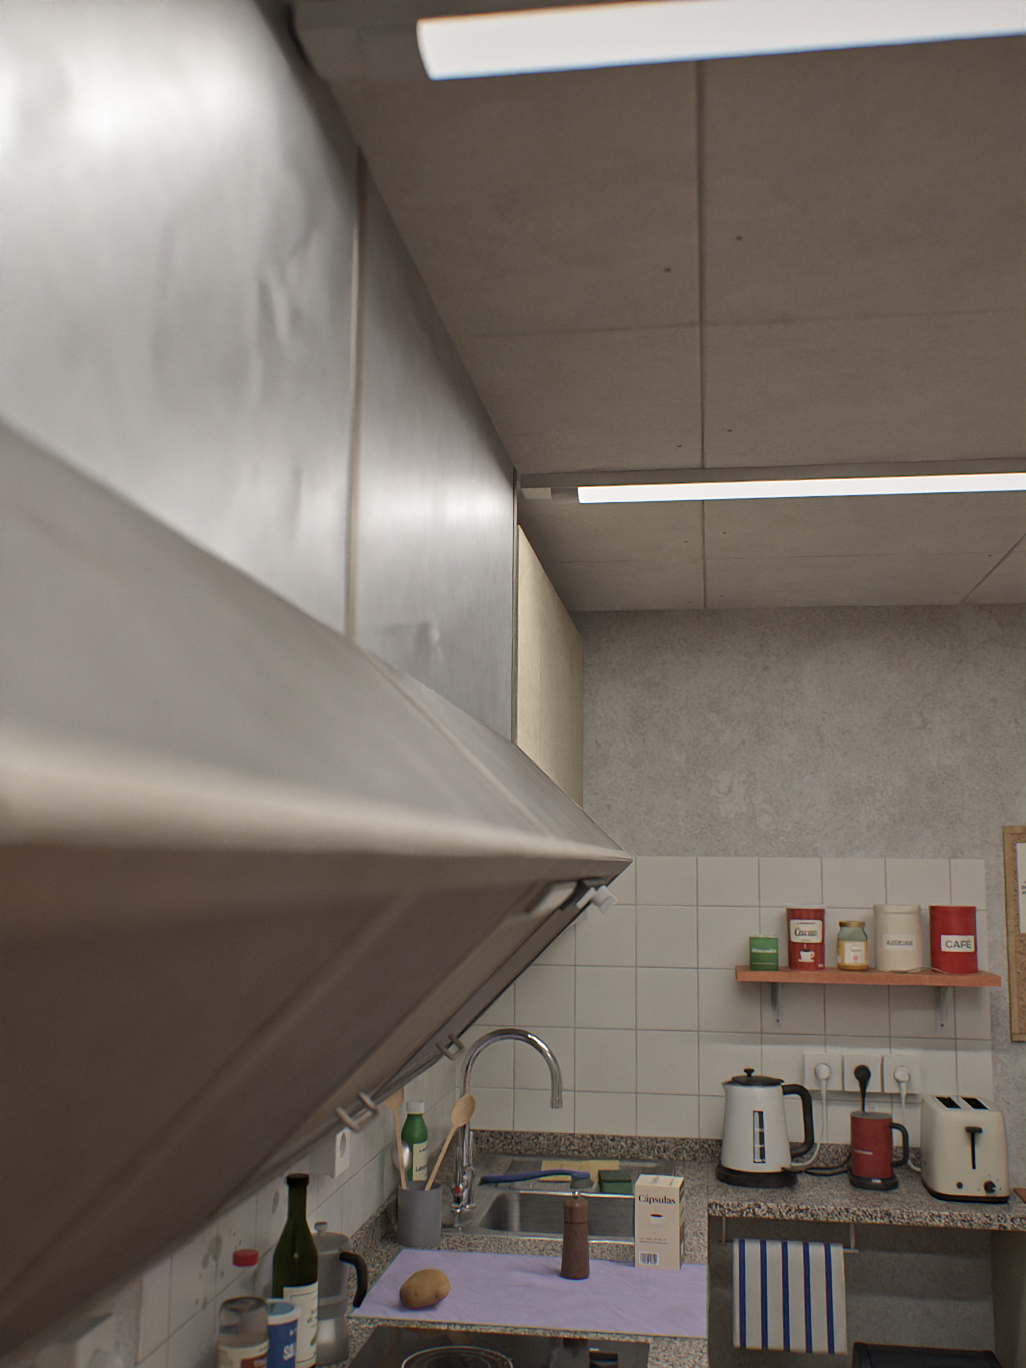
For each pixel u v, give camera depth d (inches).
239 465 35.05
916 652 129.03
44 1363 49.06
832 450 81.67
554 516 97.83
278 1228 76.13
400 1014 41.41
